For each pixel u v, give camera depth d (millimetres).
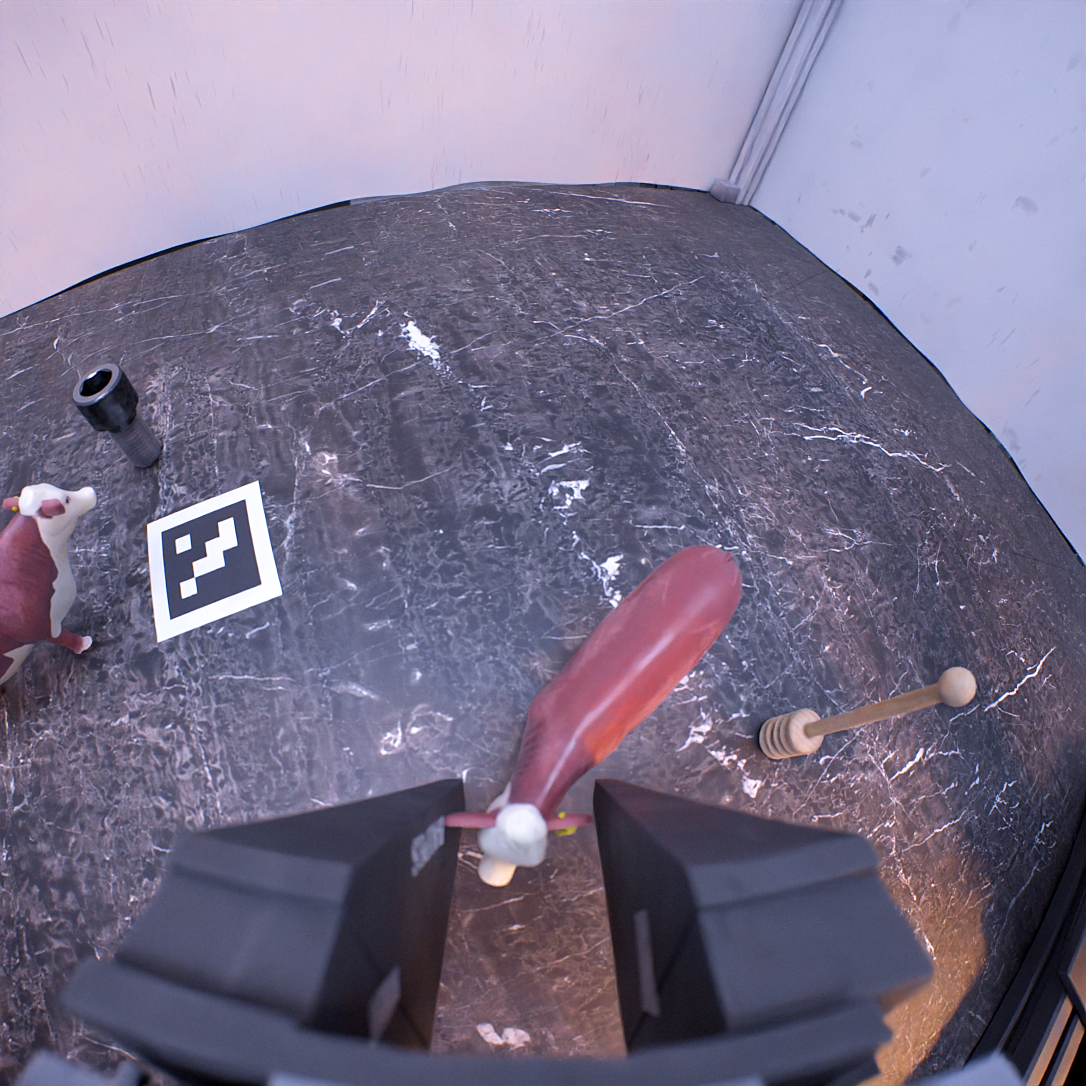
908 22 261
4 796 119
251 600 188
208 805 145
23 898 104
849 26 307
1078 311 263
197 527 199
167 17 166
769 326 370
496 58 309
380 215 364
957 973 142
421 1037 57
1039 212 259
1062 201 238
